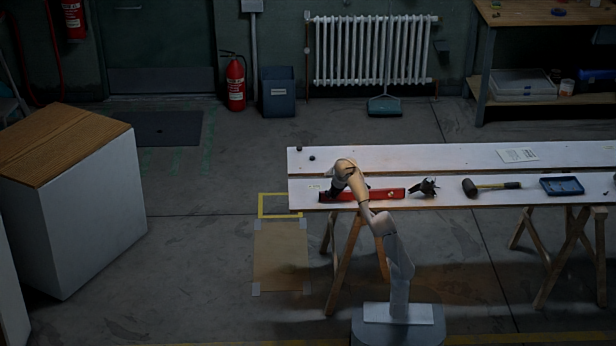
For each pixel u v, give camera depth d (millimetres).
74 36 5956
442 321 3783
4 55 6188
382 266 4076
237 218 5029
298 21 6142
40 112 4604
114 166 4424
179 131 6008
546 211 5103
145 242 4808
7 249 3814
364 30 6209
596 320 4221
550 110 6332
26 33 6095
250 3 5966
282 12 6095
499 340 4088
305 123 6134
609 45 6378
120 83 6474
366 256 4694
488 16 5662
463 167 4171
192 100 6474
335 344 4061
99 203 4392
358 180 3376
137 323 4193
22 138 4338
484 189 3987
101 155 4296
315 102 6447
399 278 3704
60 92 6387
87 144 4284
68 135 4369
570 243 4048
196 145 5826
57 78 6317
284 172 5510
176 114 6249
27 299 4357
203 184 5374
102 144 4309
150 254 4706
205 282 4485
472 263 4639
